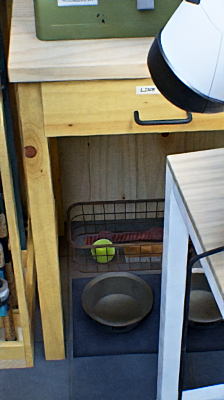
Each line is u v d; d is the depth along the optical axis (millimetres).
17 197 2186
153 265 2358
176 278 1564
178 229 1477
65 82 1530
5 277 1950
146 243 2255
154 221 2437
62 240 2436
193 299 2251
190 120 1561
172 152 2338
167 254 1521
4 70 1928
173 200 1427
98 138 2291
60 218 2402
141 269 2338
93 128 1605
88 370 2092
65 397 2033
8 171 1664
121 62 1496
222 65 788
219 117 1602
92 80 1531
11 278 2102
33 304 2185
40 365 2105
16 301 2173
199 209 1305
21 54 1519
